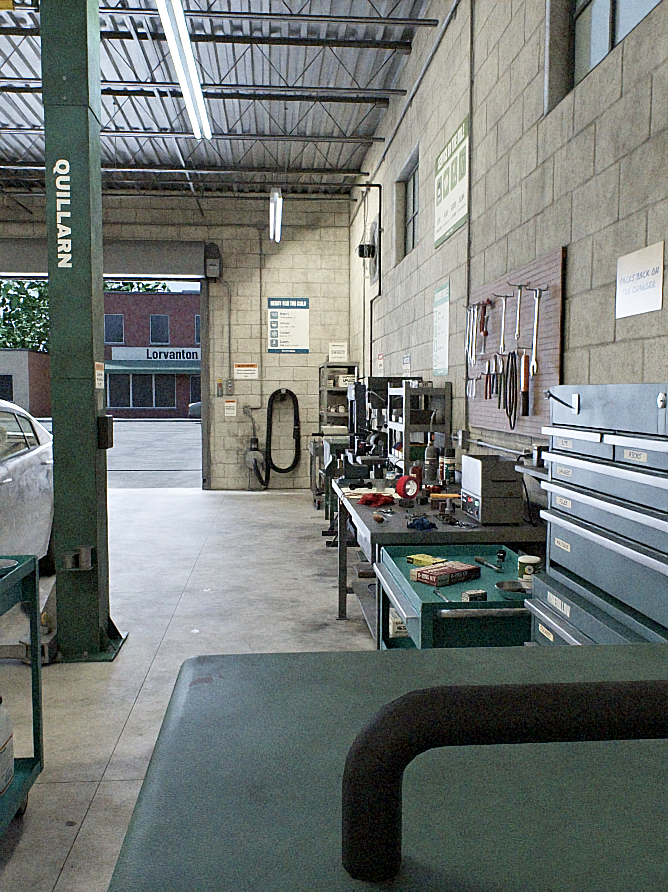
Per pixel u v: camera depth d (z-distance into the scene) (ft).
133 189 36.265
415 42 20.049
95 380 13.376
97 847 7.897
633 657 1.337
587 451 5.155
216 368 36.525
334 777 0.919
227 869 0.742
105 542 14.127
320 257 36.524
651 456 4.290
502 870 0.741
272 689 1.191
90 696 11.813
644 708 0.735
